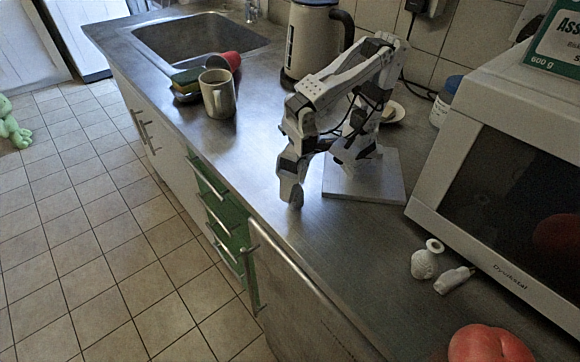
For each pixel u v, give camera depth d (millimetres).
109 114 2377
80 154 2038
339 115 763
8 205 1724
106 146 2099
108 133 2204
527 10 585
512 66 358
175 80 774
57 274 1431
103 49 1043
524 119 318
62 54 2963
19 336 1238
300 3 711
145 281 1406
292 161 452
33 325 1268
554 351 387
